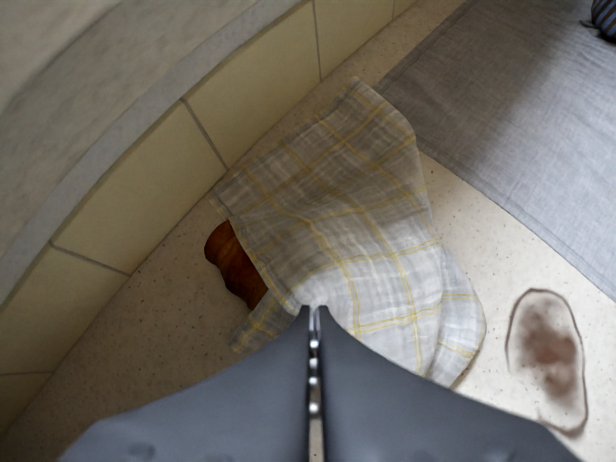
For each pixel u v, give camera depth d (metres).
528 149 0.232
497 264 0.210
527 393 0.181
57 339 0.201
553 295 0.198
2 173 0.101
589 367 0.179
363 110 0.243
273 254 0.173
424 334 0.163
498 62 0.262
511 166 0.229
